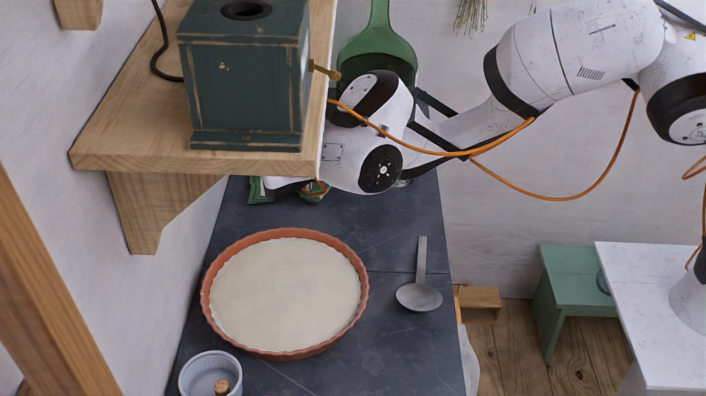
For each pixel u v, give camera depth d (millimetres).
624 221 1944
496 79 760
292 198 1286
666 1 736
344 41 1559
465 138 863
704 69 680
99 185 676
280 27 556
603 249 1244
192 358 924
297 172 602
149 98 670
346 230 1216
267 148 596
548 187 1859
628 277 1187
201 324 1030
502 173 1828
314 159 594
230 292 1038
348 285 1058
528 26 730
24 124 521
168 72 714
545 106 774
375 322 1044
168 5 858
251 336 970
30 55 527
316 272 1079
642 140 1742
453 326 1042
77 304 631
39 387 443
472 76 1619
